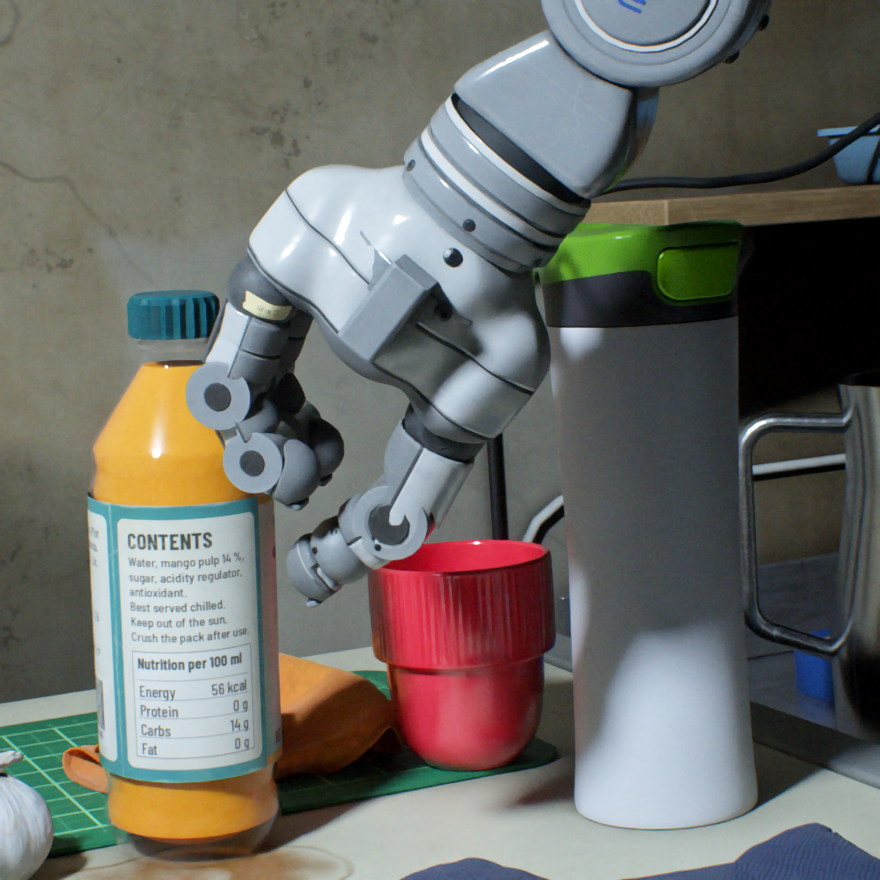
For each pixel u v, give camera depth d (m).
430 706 0.901
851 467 1.113
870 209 1.213
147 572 0.790
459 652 0.888
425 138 0.691
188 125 1.220
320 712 0.981
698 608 0.818
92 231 1.202
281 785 0.912
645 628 0.817
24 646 1.205
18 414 1.193
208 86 1.223
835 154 1.256
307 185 0.704
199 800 0.807
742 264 1.220
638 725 0.822
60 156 1.191
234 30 1.227
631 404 0.805
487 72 0.664
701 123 1.359
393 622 0.899
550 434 1.331
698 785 0.823
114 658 0.804
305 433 0.745
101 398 1.212
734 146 1.370
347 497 1.279
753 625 1.137
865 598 1.098
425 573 0.887
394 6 1.266
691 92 1.354
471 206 0.676
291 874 0.797
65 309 1.200
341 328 0.681
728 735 0.828
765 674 1.339
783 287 1.393
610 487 0.814
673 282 0.797
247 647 0.804
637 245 0.793
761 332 1.389
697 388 0.807
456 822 0.852
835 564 1.406
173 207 1.221
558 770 0.918
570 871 0.781
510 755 0.913
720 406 0.815
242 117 1.233
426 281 0.676
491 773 0.916
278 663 0.828
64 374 1.202
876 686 1.094
